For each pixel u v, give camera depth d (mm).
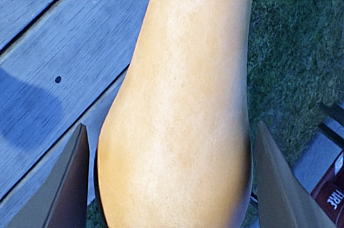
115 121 133
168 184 123
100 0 481
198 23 115
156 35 120
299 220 108
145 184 124
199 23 115
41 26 442
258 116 2636
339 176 3290
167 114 121
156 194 123
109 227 134
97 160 140
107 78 546
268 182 129
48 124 509
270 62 2376
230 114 129
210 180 126
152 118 123
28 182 528
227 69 123
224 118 127
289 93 2839
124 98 131
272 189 125
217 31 117
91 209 1824
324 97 3391
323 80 3188
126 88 132
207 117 123
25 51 441
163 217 124
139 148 125
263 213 137
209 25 116
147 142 124
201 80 120
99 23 495
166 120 122
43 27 444
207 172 126
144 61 124
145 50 124
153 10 122
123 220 128
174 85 120
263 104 2617
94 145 586
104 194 133
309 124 3407
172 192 123
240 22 122
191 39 117
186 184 124
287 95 2830
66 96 509
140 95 124
